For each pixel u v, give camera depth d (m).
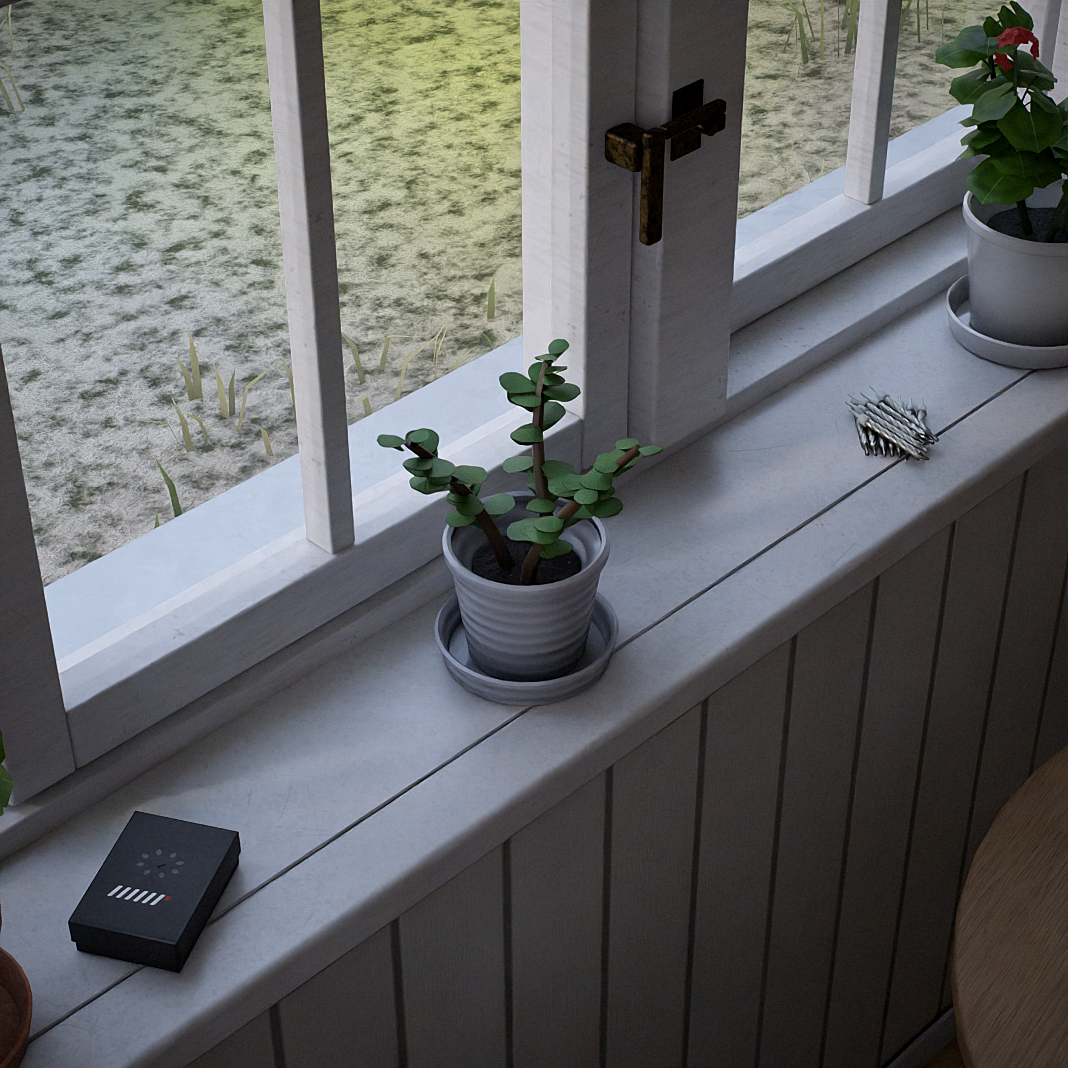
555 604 1.294
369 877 1.215
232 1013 1.150
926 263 1.733
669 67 1.339
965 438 1.566
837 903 1.779
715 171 1.420
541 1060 1.522
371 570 1.369
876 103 1.660
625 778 1.438
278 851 1.232
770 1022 1.784
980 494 1.542
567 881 1.441
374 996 1.329
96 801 1.263
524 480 1.447
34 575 1.161
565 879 1.438
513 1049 1.486
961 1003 1.352
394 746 1.303
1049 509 1.752
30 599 1.167
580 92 1.329
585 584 1.294
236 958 1.167
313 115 1.172
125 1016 1.134
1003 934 1.397
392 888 1.212
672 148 1.373
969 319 1.690
